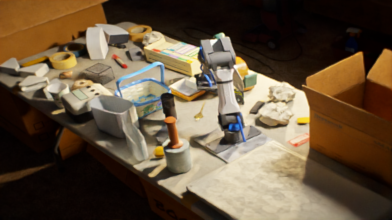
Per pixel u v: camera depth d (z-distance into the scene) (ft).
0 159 10.652
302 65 12.566
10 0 8.673
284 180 6.202
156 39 9.012
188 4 15.748
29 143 10.703
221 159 6.735
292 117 7.314
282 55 13.018
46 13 9.000
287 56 12.950
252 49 13.341
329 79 6.365
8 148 10.915
